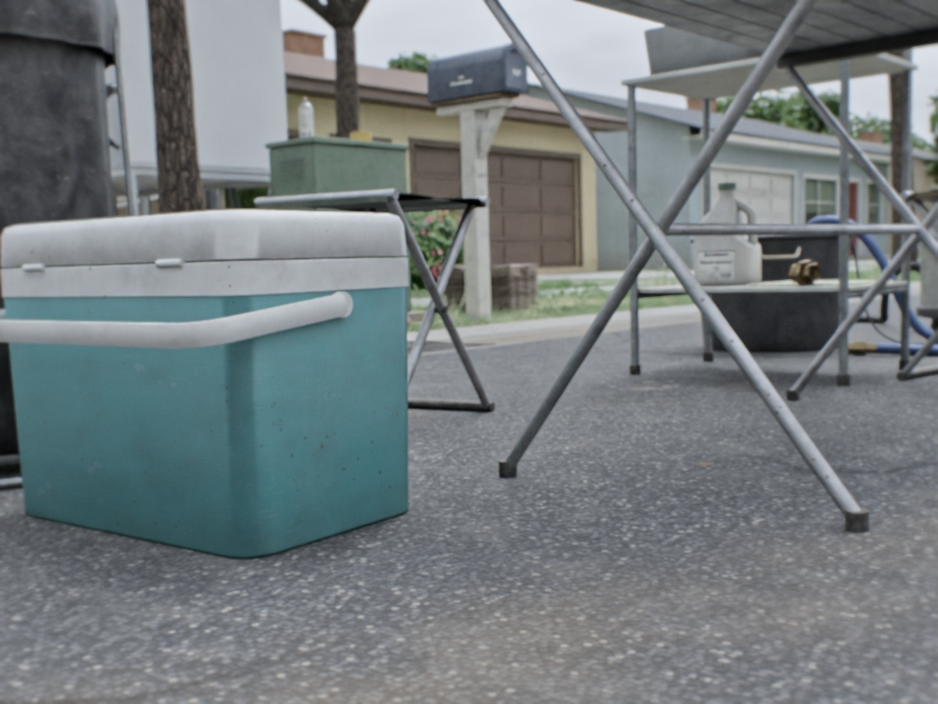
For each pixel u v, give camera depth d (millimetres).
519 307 5838
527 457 1651
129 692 779
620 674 784
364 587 1012
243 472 1111
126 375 1199
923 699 728
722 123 1243
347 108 10896
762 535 1157
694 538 1152
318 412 1175
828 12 1773
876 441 1704
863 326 4255
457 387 2600
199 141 5467
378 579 1036
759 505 1294
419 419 2086
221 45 5545
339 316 1177
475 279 5251
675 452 1657
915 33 1964
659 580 1007
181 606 973
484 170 5239
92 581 1061
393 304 1265
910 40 1970
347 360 1207
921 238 1980
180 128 4516
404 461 1297
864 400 2170
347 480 1217
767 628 871
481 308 5263
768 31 1906
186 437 1147
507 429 1931
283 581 1039
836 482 1174
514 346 3787
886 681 760
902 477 1431
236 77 5620
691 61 2599
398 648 849
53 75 1560
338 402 1199
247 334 1072
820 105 2082
